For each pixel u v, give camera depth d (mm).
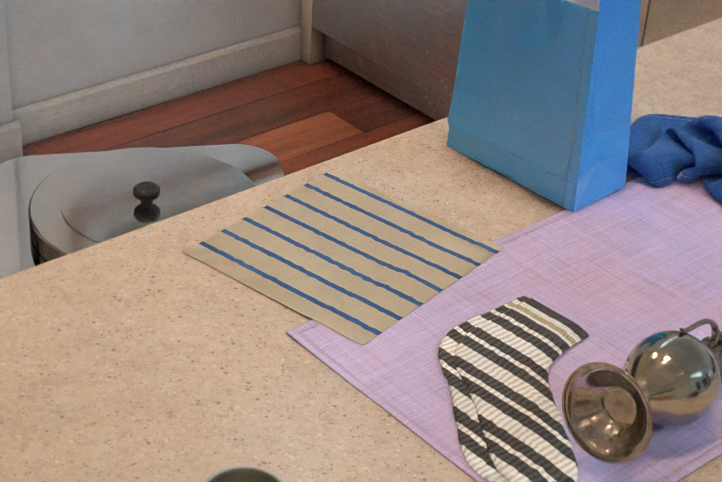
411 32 3467
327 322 1335
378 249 1444
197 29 3593
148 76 3543
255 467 995
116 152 1986
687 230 1505
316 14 3727
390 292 1380
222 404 1234
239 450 1187
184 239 1442
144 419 1213
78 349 1286
